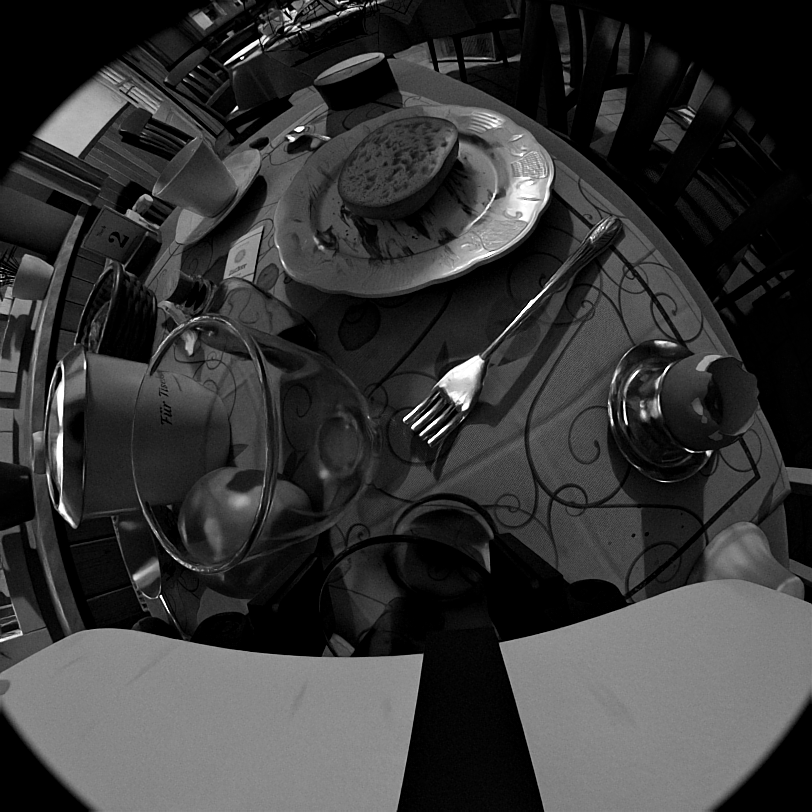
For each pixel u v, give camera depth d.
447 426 0.154
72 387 0.088
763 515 0.094
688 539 0.114
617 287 0.127
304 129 0.193
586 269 0.133
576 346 0.137
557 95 0.210
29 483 0.232
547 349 0.142
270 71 0.385
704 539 0.110
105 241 0.213
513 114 0.138
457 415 0.154
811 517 0.421
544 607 0.054
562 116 0.248
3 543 0.198
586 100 0.154
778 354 0.502
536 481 0.144
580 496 0.136
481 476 0.152
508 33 0.705
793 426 0.483
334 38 0.102
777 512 0.089
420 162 0.132
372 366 0.171
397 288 0.145
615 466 0.131
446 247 0.144
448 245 0.144
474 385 0.145
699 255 0.185
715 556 0.101
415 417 0.156
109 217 0.190
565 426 0.139
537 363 0.143
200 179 0.166
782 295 0.457
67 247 0.321
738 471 0.103
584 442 0.136
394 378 0.167
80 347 0.098
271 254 0.199
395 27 0.287
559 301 0.139
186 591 0.234
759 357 0.543
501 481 0.149
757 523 0.096
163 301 0.233
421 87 0.162
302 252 0.170
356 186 0.144
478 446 0.153
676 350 0.113
